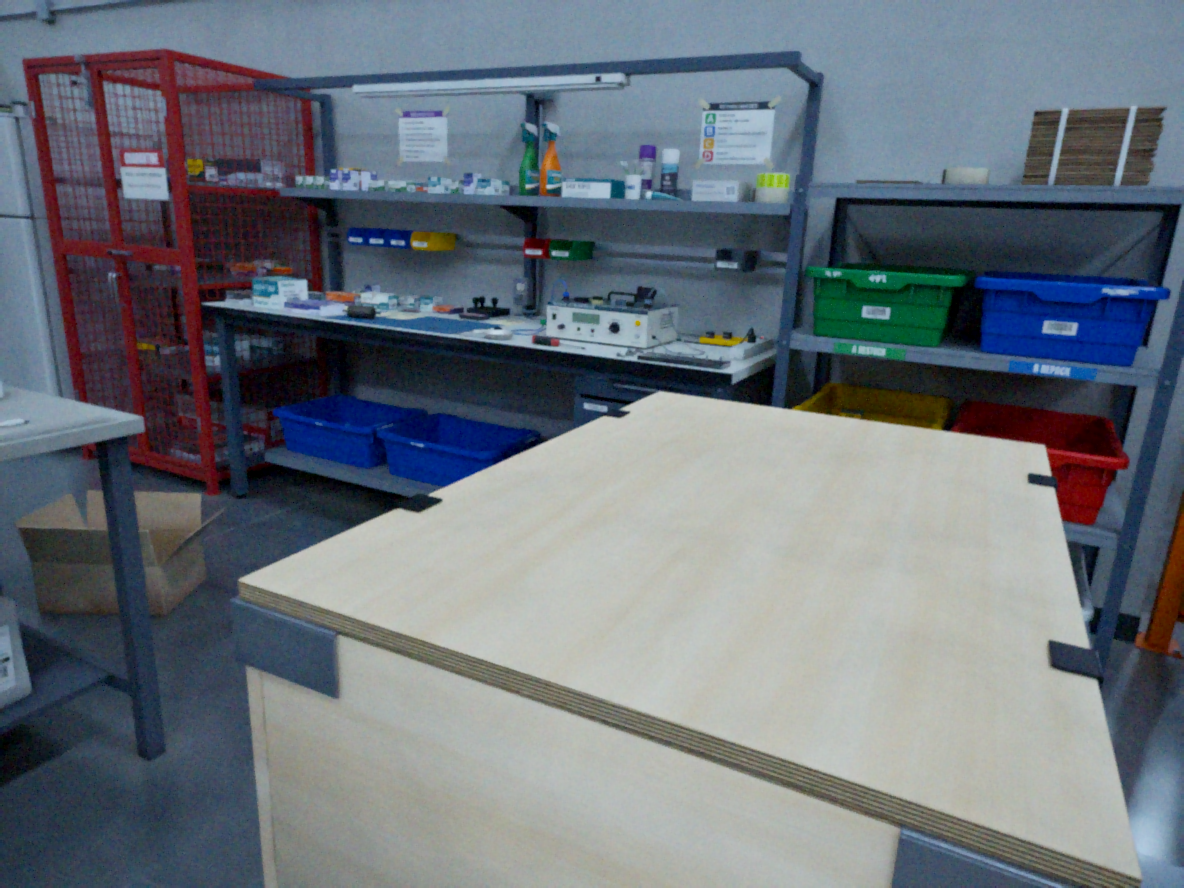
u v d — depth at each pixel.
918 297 2.194
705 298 3.120
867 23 2.643
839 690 0.364
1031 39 2.446
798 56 2.381
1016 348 2.123
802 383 3.015
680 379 2.462
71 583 2.539
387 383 4.015
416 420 3.575
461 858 0.416
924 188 2.105
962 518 0.594
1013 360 2.096
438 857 0.424
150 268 3.869
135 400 3.778
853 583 0.476
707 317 3.134
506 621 0.412
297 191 3.572
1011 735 0.337
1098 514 2.234
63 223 4.004
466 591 0.443
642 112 3.071
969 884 0.290
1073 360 2.071
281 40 3.831
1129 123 1.951
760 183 2.635
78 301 4.126
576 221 3.309
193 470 3.700
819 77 2.688
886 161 2.708
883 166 2.716
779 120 2.840
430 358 3.846
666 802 0.347
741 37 2.838
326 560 0.474
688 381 2.451
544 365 2.687
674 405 0.925
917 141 2.651
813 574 0.485
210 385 4.674
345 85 3.191
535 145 3.268
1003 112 2.521
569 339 2.828
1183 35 2.281
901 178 2.698
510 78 2.824
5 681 1.760
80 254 3.715
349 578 0.453
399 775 0.423
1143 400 2.520
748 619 0.426
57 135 3.610
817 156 2.808
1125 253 2.431
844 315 2.304
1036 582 0.489
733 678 0.369
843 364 2.928
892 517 0.590
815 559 0.508
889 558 0.515
